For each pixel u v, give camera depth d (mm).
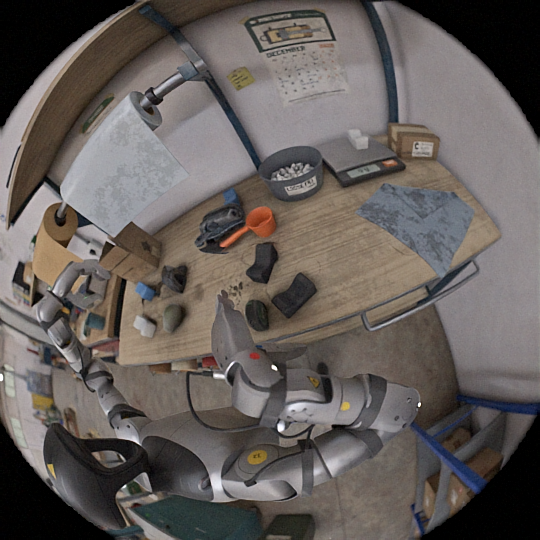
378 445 129
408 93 371
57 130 171
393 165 469
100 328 693
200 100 424
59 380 3134
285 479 114
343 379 176
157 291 679
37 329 1505
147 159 219
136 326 586
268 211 556
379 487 497
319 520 451
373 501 427
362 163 508
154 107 188
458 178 417
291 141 645
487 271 403
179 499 631
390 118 504
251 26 185
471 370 516
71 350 210
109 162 192
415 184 446
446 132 337
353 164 516
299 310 440
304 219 548
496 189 229
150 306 662
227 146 620
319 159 542
